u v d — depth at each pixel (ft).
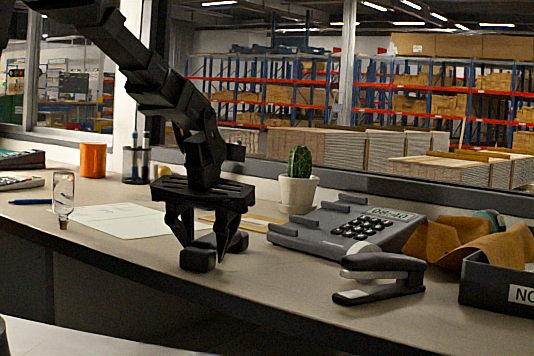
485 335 2.146
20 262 3.732
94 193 4.824
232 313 2.552
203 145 2.720
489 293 2.419
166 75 2.386
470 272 2.469
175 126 2.732
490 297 2.417
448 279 2.903
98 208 4.195
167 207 2.869
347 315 2.346
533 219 3.750
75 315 3.710
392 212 3.533
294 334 2.360
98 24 2.040
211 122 2.671
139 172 5.415
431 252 3.005
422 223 3.133
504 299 2.378
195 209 4.419
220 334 4.425
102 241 3.284
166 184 2.868
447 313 2.396
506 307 2.373
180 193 2.763
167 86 2.442
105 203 4.422
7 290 3.879
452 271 3.054
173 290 2.765
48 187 4.965
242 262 3.057
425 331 2.188
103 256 3.073
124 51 2.193
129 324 4.085
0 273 3.924
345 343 2.219
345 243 3.167
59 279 3.590
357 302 2.467
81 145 5.655
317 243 3.213
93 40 2.171
